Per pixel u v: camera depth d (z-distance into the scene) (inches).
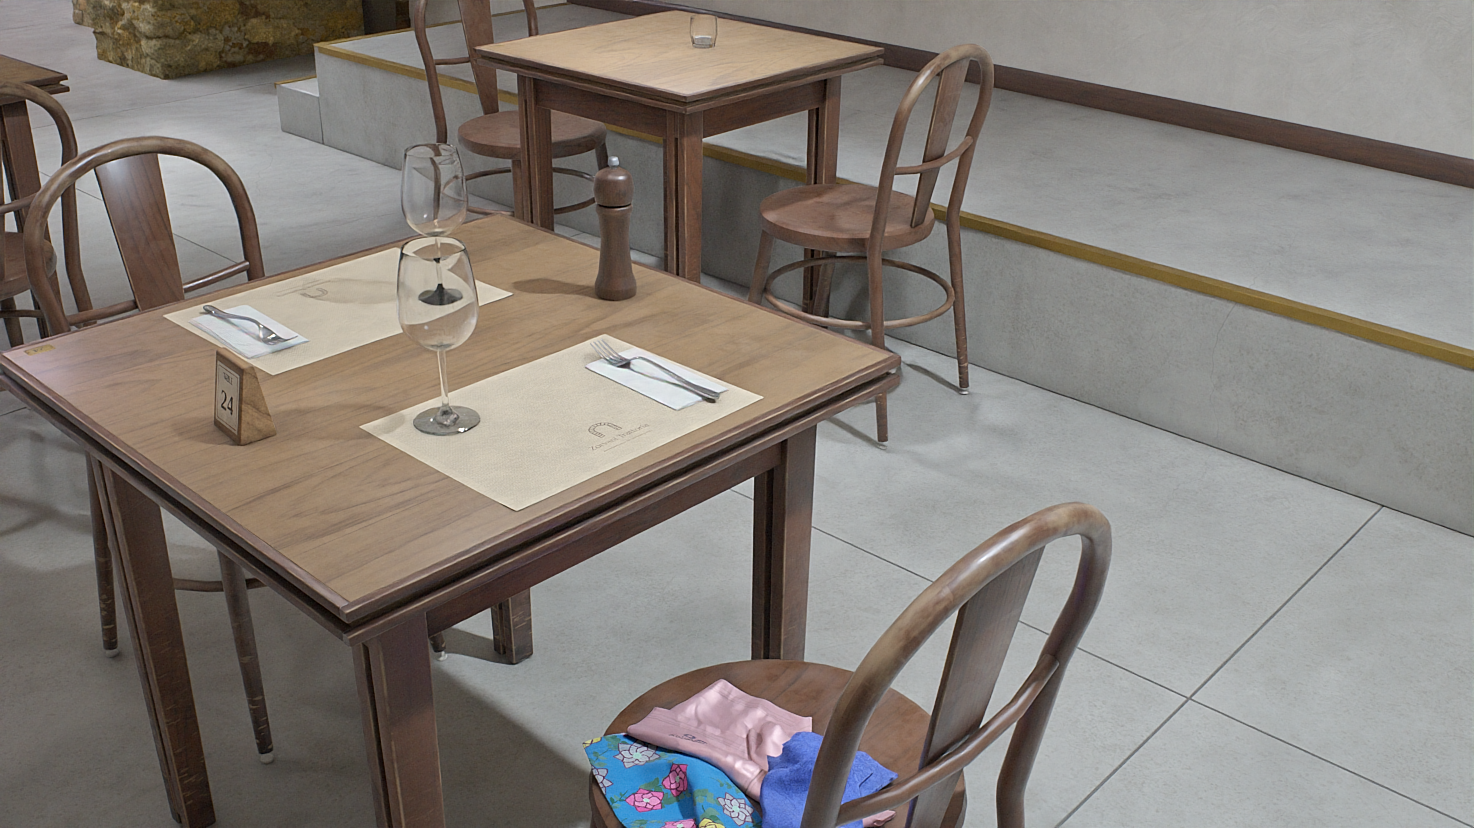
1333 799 85.07
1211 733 90.68
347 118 204.16
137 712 90.60
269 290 76.51
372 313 73.81
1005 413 132.48
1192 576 107.56
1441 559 110.22
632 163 166.51
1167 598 104.79
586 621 100.95
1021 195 144.02
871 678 43.63
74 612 100.52
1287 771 87.38
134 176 87.43
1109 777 86.88
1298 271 125.52
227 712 90.85
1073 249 130.03
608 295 75.81
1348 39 154.70
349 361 68.34
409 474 58.31
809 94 134.67
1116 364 130.95
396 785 57.86
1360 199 145.57
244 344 69.64
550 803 83.91
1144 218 138.13
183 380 66.10
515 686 94.02
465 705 92.10
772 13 208.67
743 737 61.64
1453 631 101.30
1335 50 156.04
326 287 77.01
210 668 95.01
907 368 141.28
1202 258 128.04
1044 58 180.96
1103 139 164.36
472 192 189.39
